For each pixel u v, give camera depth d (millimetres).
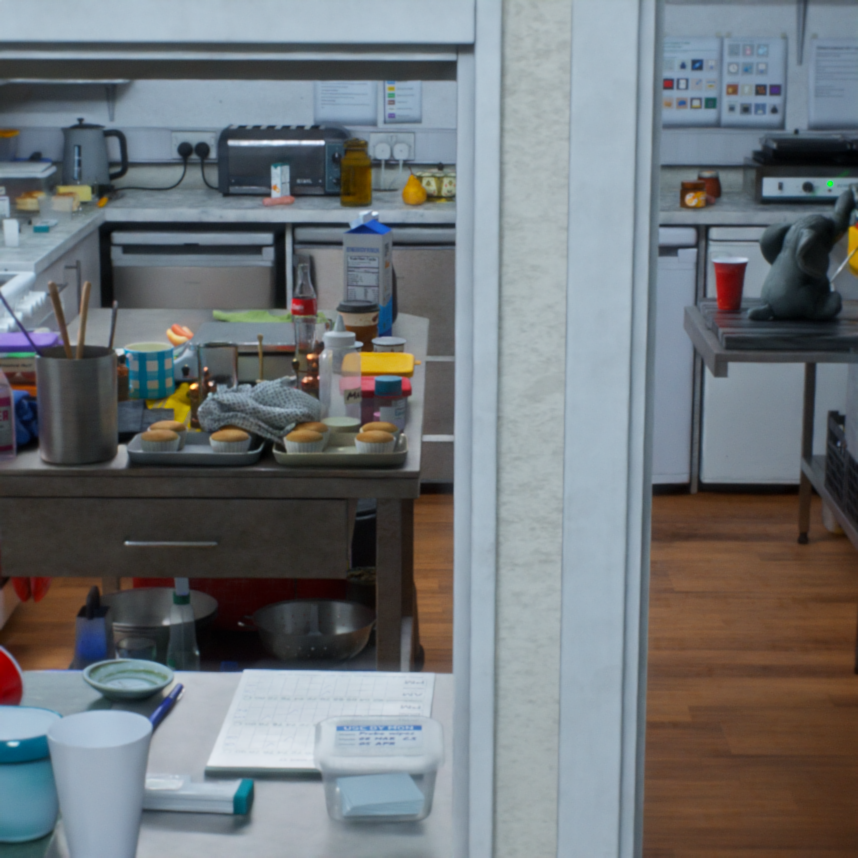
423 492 6820
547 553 1572
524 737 1603
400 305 6616
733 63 7053
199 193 6998
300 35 1475
